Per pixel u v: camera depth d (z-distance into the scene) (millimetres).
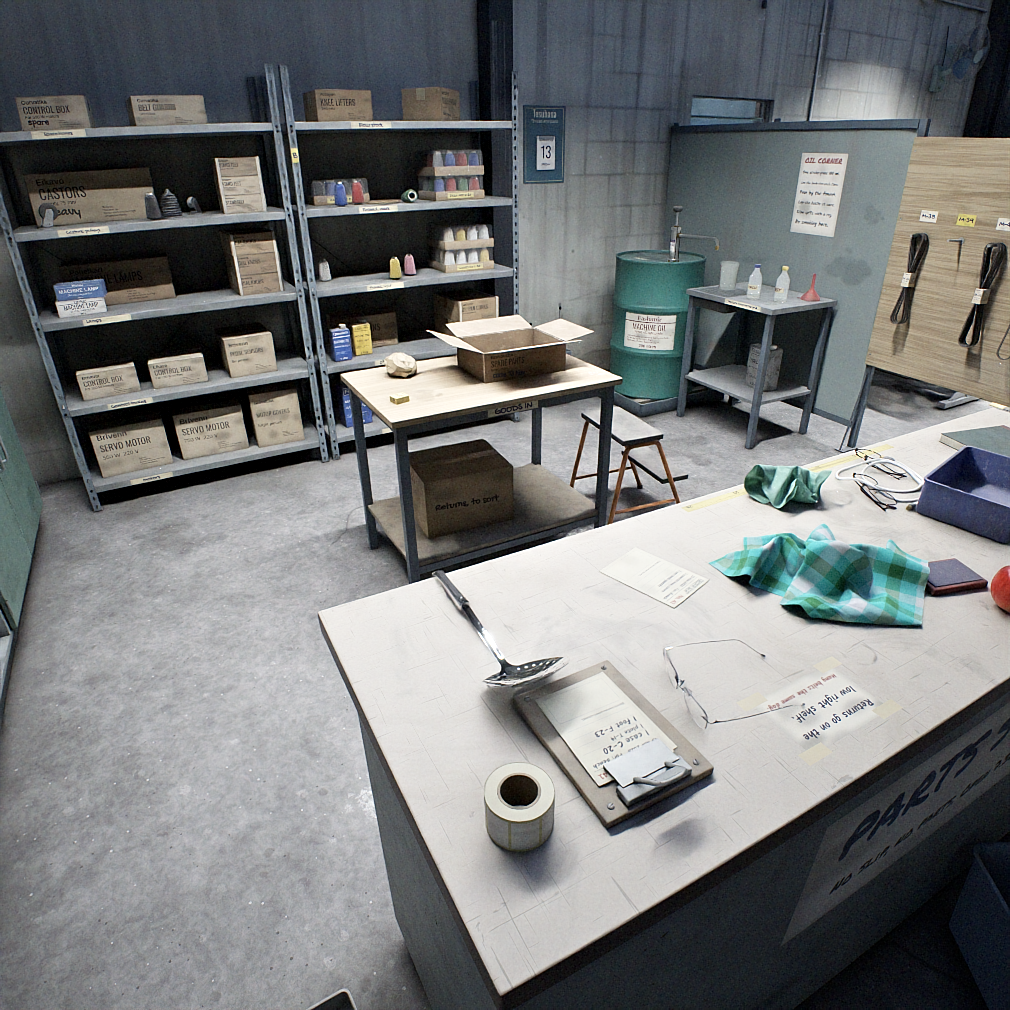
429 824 696
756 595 1047
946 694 845
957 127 5735
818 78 4789
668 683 878
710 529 1230
